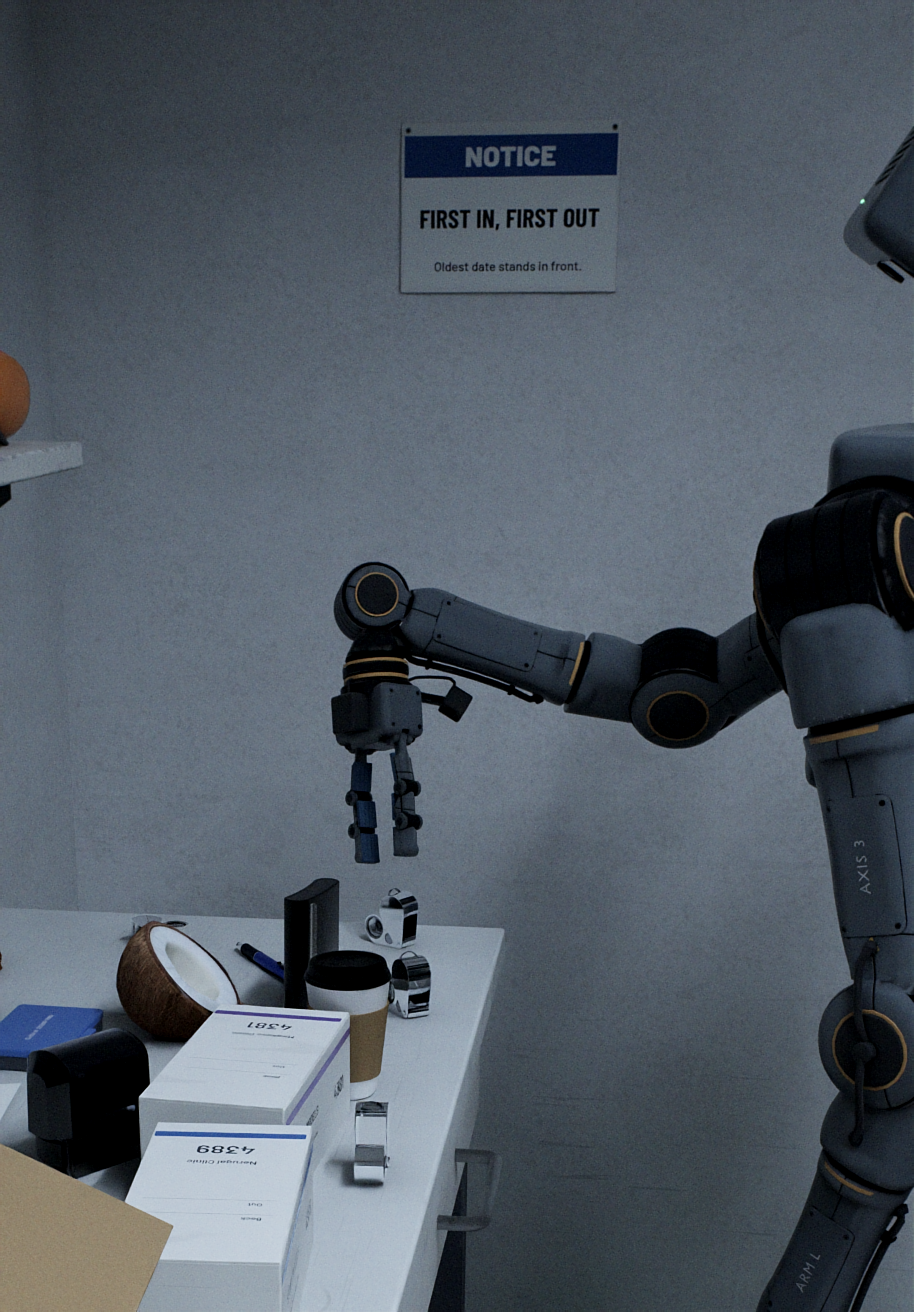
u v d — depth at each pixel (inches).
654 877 98.67
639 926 99.66
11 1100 59.81
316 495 94.68
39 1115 54.04
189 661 98.42
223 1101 51.41
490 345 91.15
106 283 92.75
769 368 89.69
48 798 97.69
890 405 89.47
